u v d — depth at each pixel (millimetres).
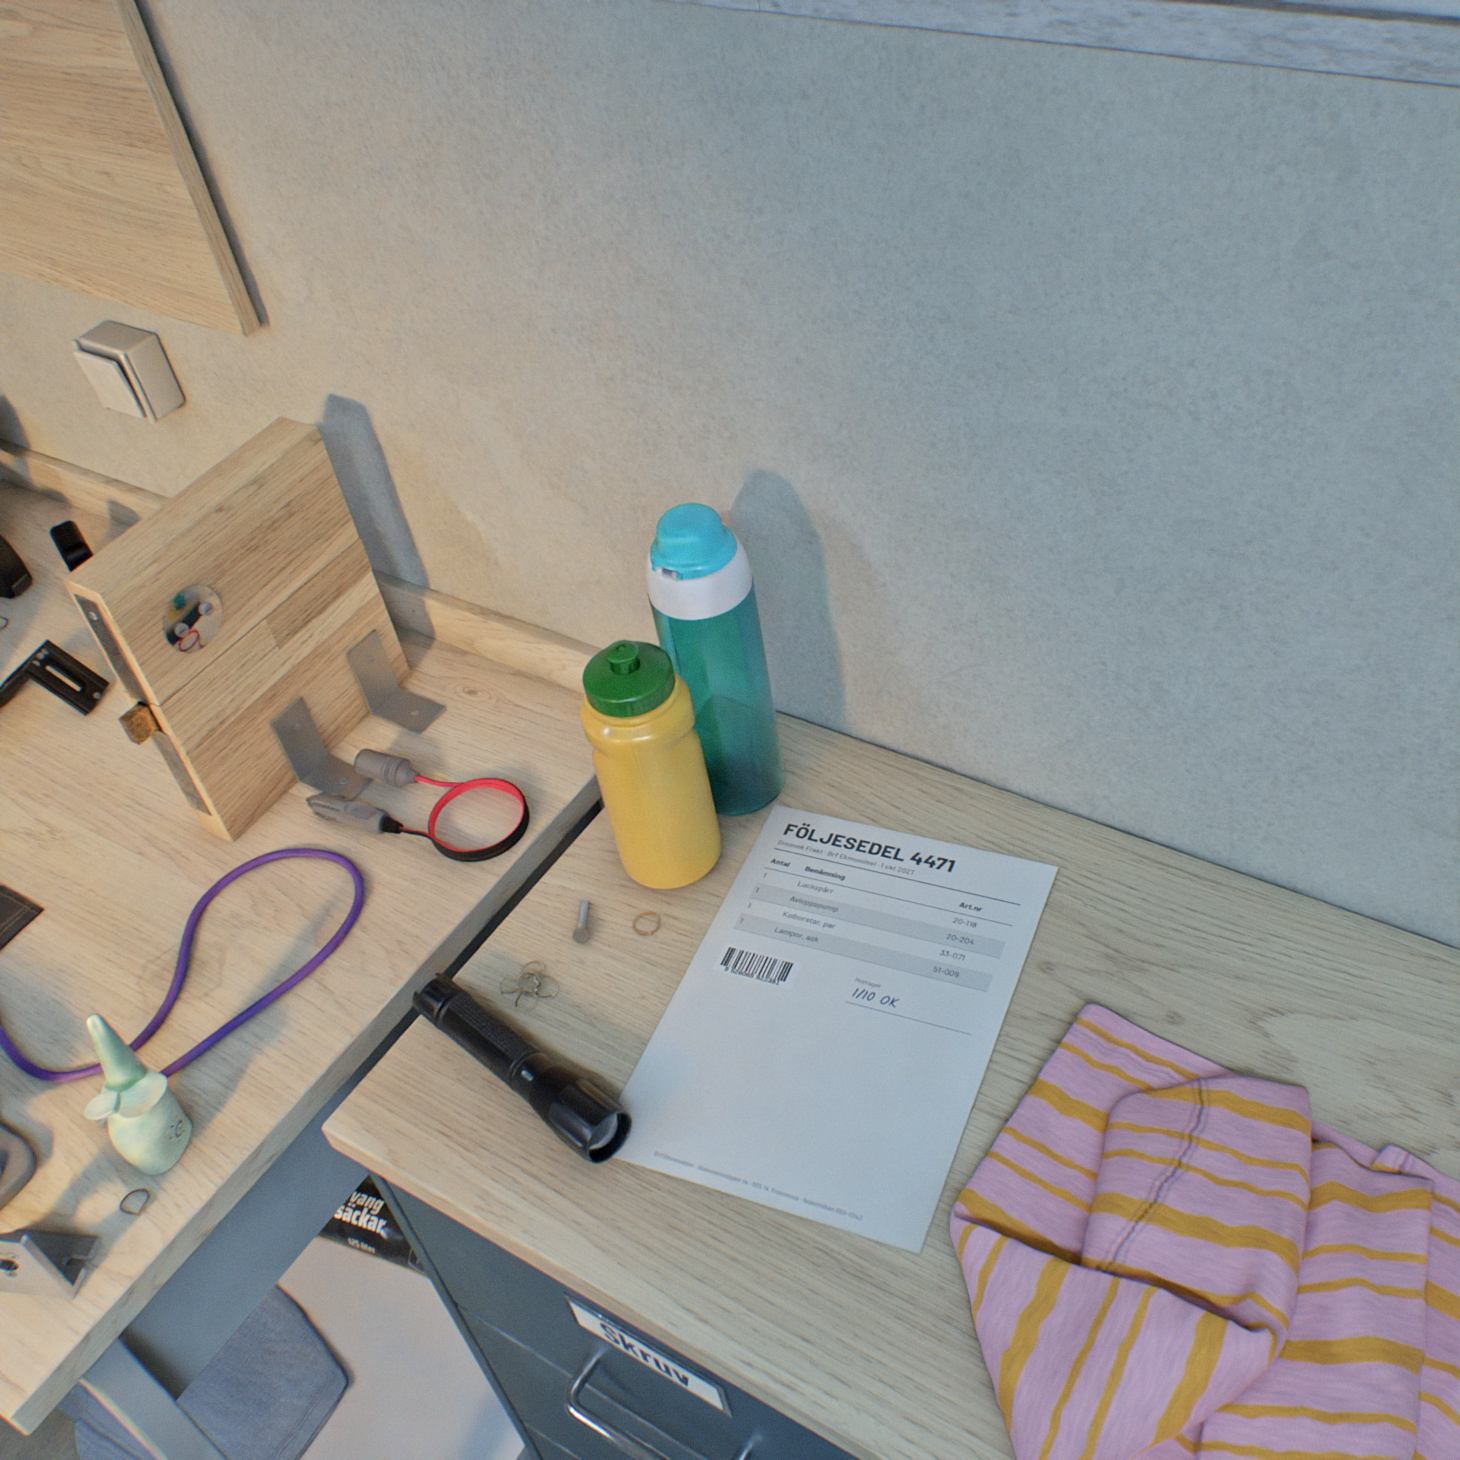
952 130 815
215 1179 1049
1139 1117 906
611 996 1046
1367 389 782
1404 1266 824
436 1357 1660
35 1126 1099
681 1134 963
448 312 1135
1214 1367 778
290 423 1223
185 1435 1127
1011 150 804
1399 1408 769
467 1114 995
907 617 1079
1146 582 942
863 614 1102
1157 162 765
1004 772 1130
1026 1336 822
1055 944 1030
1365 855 989
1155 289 810
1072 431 899
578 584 1270
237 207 1191
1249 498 862
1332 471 823
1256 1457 772
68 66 1142
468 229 1066
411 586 1405
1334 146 713
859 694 1163
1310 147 719
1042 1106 934
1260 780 996
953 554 1015
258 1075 1106
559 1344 1070
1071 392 881
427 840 1248
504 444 1202
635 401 1087
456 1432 1600
